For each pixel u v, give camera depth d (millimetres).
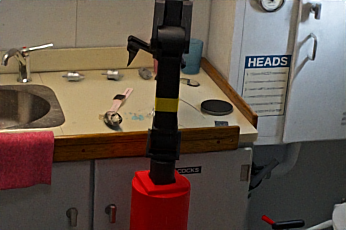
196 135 2250
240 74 2598
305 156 3039
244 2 2506
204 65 2723
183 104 2463
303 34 2583
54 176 2201
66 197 2235
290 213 3121
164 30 1924
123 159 2240
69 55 2625
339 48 2639
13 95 2479
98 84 2559
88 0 2586
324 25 2591
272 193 3062
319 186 3110
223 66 2628
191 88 2580
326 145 3046
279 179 3046
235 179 2364
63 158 2168
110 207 2255
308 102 2685
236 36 2543
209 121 2366
